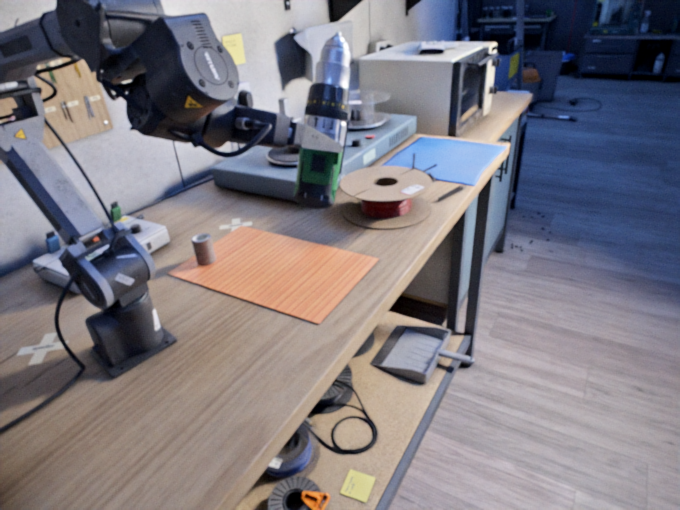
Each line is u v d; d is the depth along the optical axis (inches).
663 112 188.53
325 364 24.96
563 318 81.38
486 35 289.80
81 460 20.57
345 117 23.31
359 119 55.46
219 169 45.74
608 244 101.94
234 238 37.83
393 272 32.34
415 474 57.49
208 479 19.46
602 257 97.57
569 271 93.78
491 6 280.79
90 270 22.85
